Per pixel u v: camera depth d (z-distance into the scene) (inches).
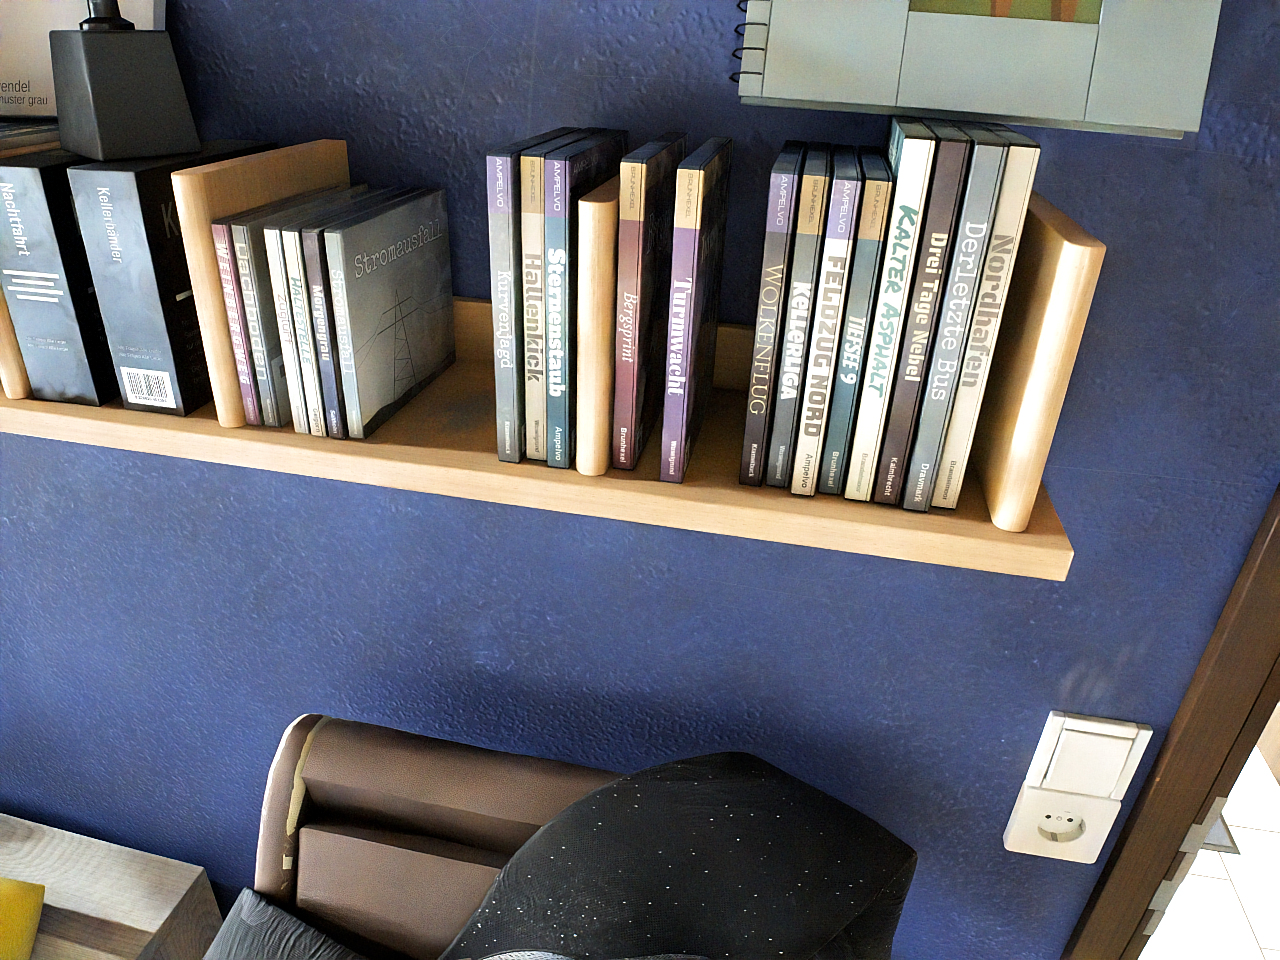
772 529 18.13
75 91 19.05
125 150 19.29
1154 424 22.35
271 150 21.08
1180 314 20.97
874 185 15.57
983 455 19.44
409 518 28.77
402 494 28.37
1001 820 29.69
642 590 28.19
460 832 28.07
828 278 16.28
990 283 15.95
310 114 23.10
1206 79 16.52
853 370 17.25
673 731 30.80
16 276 19.85
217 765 37.32
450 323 24.09
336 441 20.00
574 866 25.41
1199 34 16.39
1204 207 19.77
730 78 18.59
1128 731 26.51
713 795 26.45
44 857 39.79
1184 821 27.36
